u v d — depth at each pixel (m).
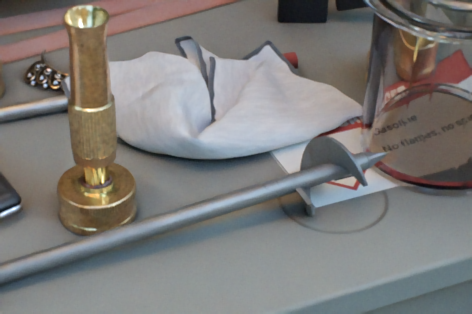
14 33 0.799
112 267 0.589
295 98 0.706
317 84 0.718
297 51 0.786
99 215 0.600
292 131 0.677
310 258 0.598
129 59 0.772
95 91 0.566
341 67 0.769
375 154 0.635
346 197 0.643
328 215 0.630
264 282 0.581
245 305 0.566
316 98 0.707
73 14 0.559
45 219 0.622
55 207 0.631
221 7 0.840
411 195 0.647
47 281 0.579
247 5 0.843
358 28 0.816
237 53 0.782
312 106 0.701
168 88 0.676
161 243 0.606
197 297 0.571
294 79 0.722
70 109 0.577
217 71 0.716
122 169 0.626
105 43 0.558
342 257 0.600
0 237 0.608
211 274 0.586
